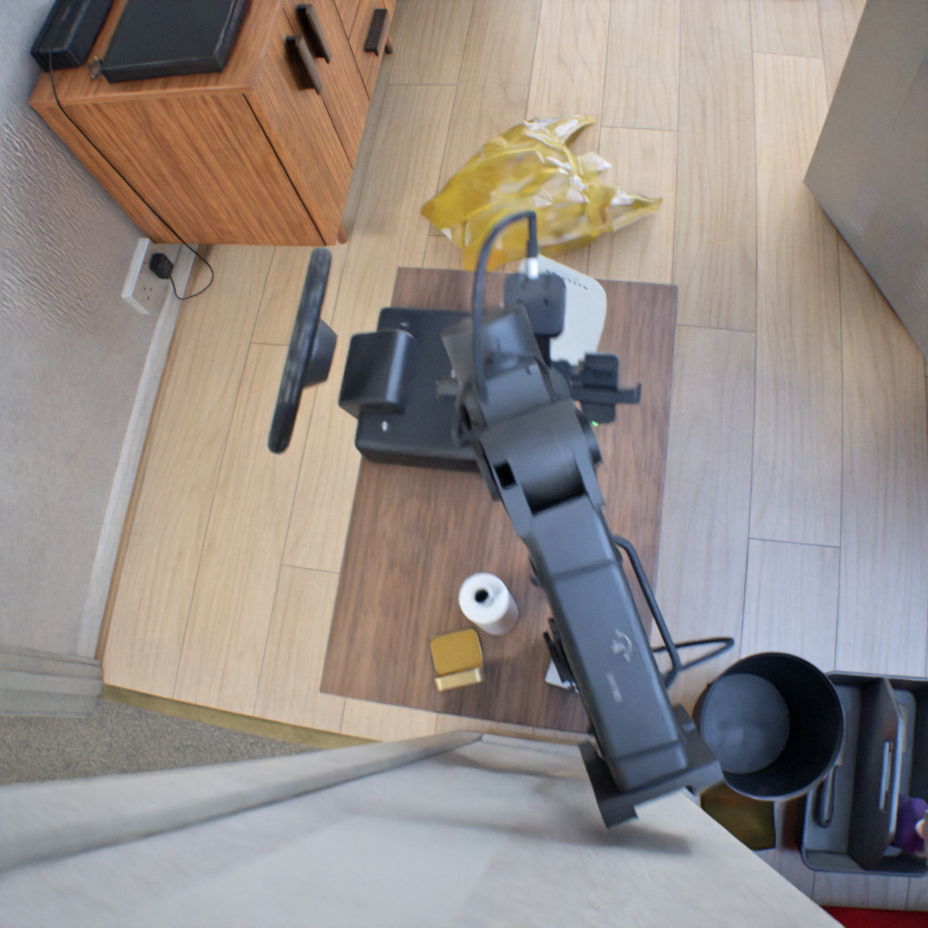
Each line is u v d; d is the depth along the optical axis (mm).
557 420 494
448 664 971
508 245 1758
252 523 1731
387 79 2054
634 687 498
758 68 1902
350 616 1007
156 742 1616
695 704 1472
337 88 1574
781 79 1882
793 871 1364
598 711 500
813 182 1716
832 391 1628
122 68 1212
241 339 1874
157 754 1608
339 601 1015
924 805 1220
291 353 858
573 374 661
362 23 1662
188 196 1547
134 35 1229
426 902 313
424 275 1138
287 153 1384
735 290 1728
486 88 1996
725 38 1945
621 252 1796
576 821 607
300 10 1335
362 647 993
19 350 1386
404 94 2029
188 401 1846
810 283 1707
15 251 1340
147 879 271
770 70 1895
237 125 1310
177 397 1854
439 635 984
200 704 1628
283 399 873
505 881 371
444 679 923
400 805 569
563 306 602
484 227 1772
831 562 1526
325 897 296
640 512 993
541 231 1748
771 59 1905
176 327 1901
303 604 1661
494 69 2012
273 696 1611
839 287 1695
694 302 1733
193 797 379
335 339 970
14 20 1229
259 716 1603
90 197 1532
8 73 1242
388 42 2033
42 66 1276
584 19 2026
